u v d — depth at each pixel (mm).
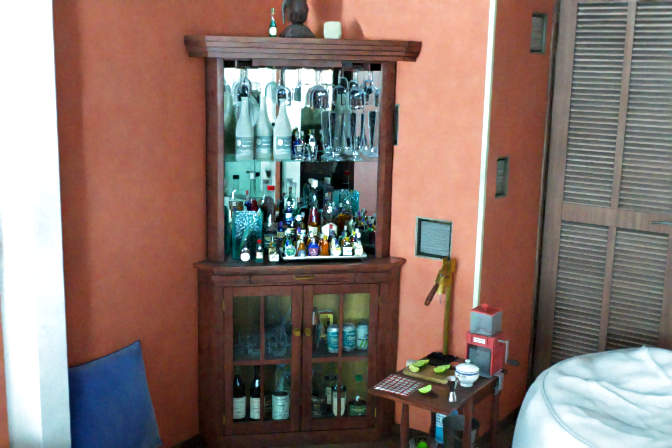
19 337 2851
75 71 3012
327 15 3847
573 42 3908
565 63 3945
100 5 3064
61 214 3043
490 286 3712
